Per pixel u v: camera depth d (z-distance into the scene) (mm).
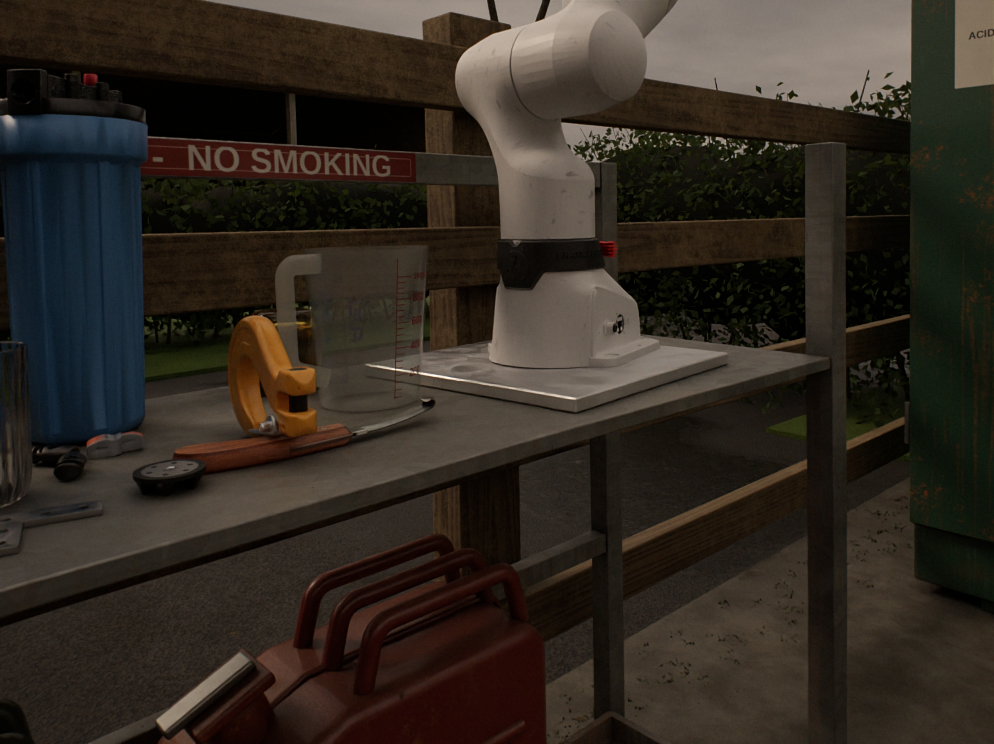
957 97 1839
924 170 1897
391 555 859
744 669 1654
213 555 936
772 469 2934
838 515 1010
